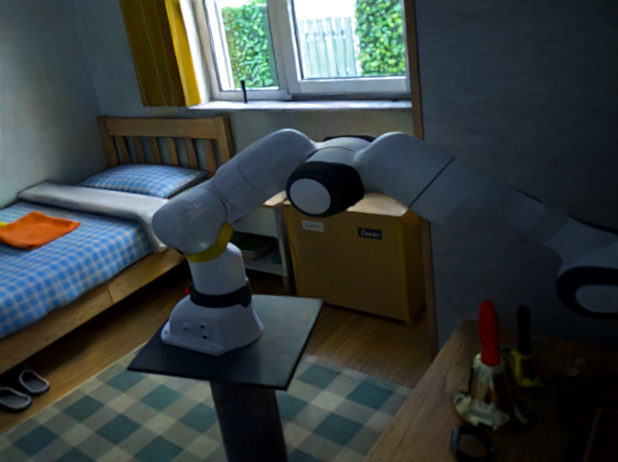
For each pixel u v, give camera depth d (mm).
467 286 1229
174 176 3214
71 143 3686
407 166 884
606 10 908
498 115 1062
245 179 1071
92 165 3823
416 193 883
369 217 2439
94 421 2254
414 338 2451
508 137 1066
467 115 1095
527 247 1122
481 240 1172
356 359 2377
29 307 2312
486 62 1040
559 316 1136
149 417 2227
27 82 3421
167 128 3440
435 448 878
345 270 2620
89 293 2593
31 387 2509
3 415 2380
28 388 2492
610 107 953
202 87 3313
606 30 917
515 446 859
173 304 3033
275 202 2749
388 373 2266
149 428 2170
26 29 3387
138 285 2809
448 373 1031
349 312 2712
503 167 1092
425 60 1103
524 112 1034
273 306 1424
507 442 868
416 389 1005
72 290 2457
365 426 2015
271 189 1067
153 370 1252
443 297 1274
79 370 2600
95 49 3635
